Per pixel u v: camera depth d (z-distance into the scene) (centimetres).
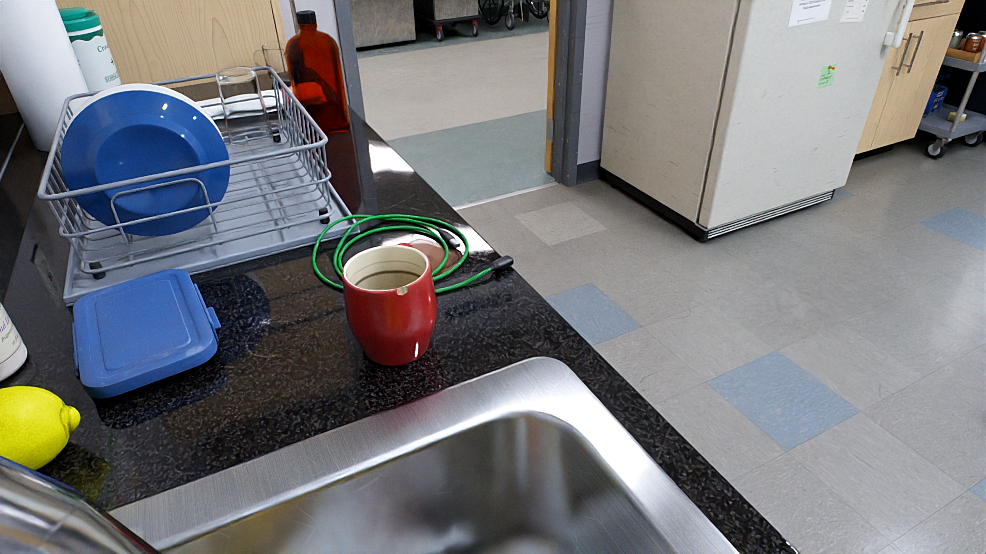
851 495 149.3
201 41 140.2
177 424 53.3
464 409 53.6
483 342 61.6
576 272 235.4
